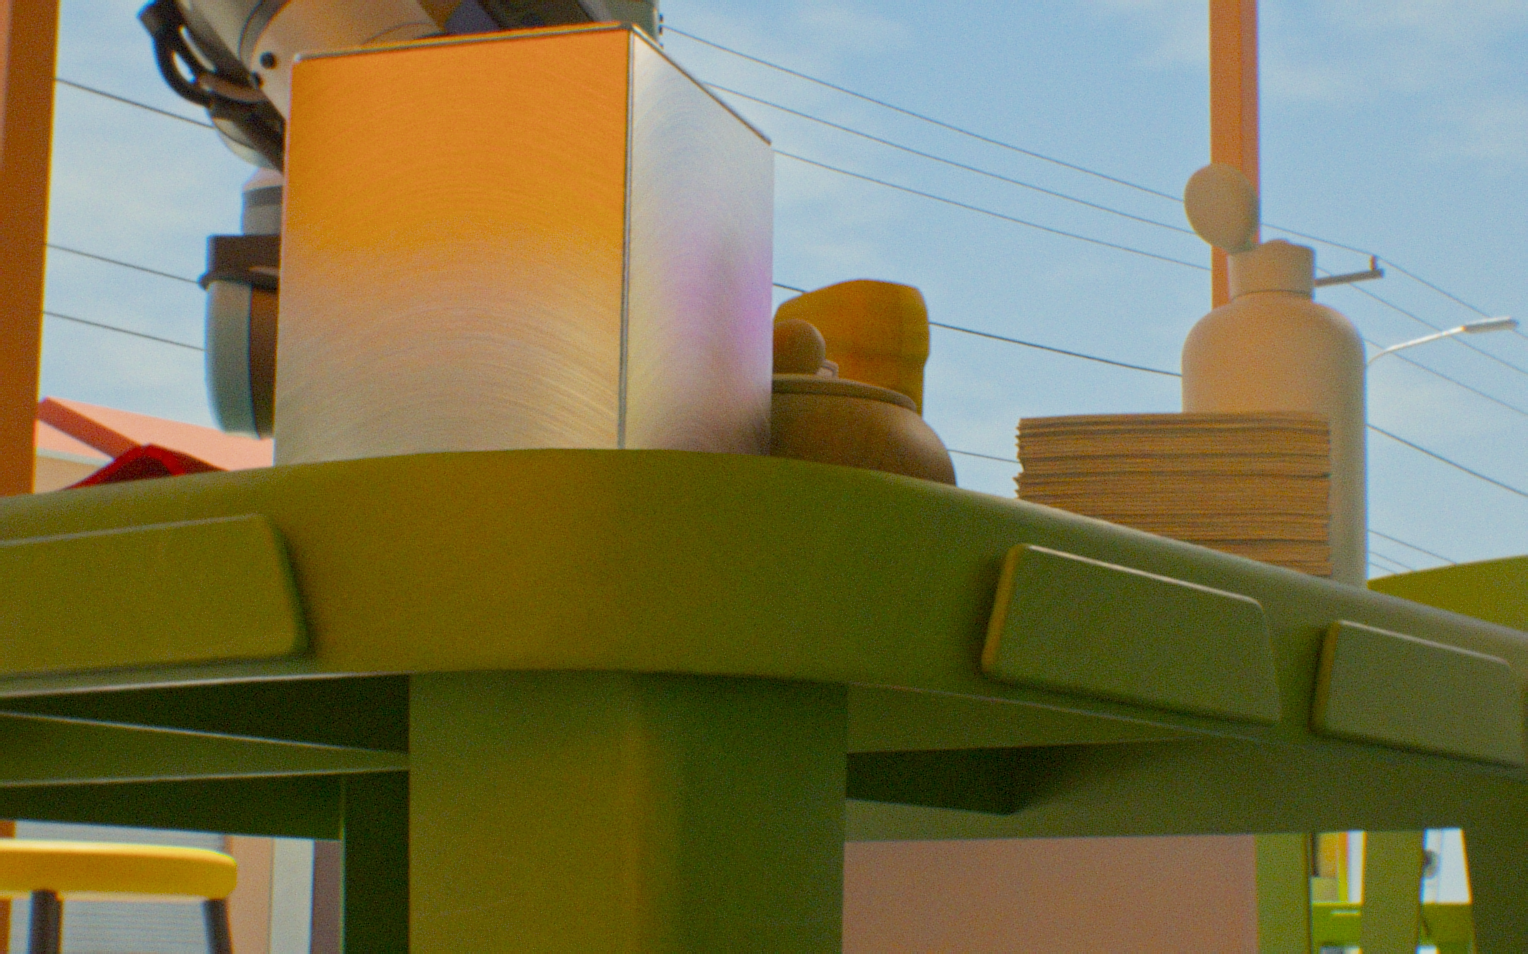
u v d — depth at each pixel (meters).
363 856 1.451
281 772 1.145
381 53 0.852
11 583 0.716
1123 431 1.028
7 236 3.365
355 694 1.017
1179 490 1.020
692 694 0.667
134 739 1.195
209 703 0.962
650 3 1.158
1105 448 1.026
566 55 0.833
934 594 0.685
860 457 0.963
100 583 0.697
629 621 0.646
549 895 0.664
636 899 0.653
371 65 0.852
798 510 0.663
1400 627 0.880
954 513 0.694
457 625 0.652
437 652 0.652
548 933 0.663
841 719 0.713
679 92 0.863
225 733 0.967
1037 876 2.594
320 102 0.856
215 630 0.673
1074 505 1.025
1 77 3.388
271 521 0.670
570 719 0.670
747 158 0.918
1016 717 0.959
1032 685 0.699
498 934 0.671
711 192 0.886
